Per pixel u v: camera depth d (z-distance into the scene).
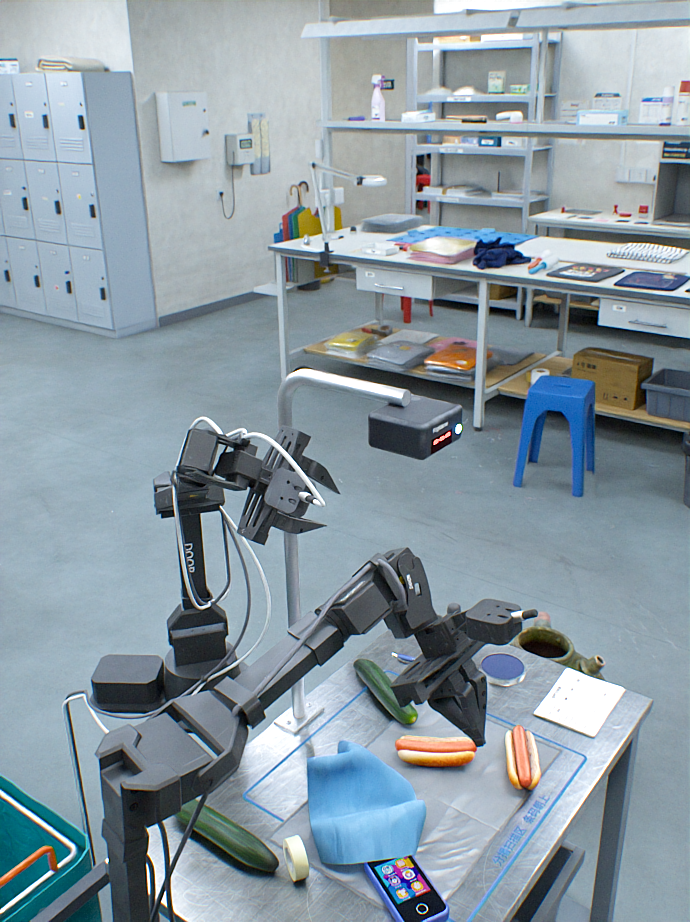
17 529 3.834
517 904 1.201
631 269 4.423
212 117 6.817
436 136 7.249
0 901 1.880
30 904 1.392
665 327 3.961
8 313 7.354
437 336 5.735
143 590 3.360
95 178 6.136
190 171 6.765
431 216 7.518
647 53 6.095
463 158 7.169
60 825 1.558
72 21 6.356
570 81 6.465
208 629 1.541
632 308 4.068
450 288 4.829
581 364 4.560
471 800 1.357
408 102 8.669
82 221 6.349
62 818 1.545
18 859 1.729
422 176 12.146
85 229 6.351
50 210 6.528
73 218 6.399
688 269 4.399
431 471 4.312
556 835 1.293
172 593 3.337
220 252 7.206
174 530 3.799
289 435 1.131
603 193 6.586
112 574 3.472
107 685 1.553
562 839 1.305
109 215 6.293
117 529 3.817
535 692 1.591
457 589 3.327
